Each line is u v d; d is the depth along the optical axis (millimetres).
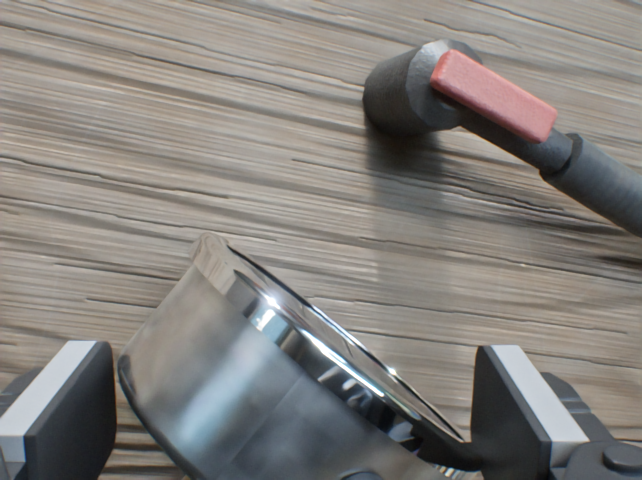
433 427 107
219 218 162
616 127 189
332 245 170
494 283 183
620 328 195
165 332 118
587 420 108
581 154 157
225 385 107
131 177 156
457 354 182
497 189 181
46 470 99
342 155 169
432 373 181
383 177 172
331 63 166
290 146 165
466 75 139
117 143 154
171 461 164
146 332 124
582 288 191
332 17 165
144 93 155
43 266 152
